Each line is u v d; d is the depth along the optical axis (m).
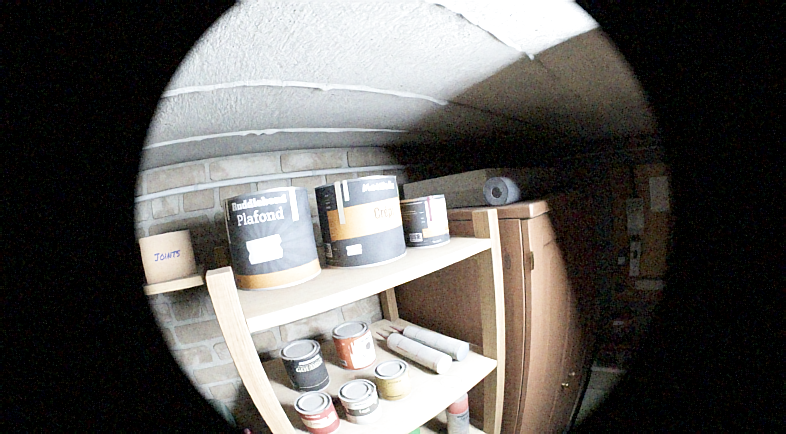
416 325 0.867
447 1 0.218
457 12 0.237
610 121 0.803
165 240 0.414
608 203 1.357
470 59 0.375
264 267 0.386
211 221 0.631
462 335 0.756
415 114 0.648
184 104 0.291
